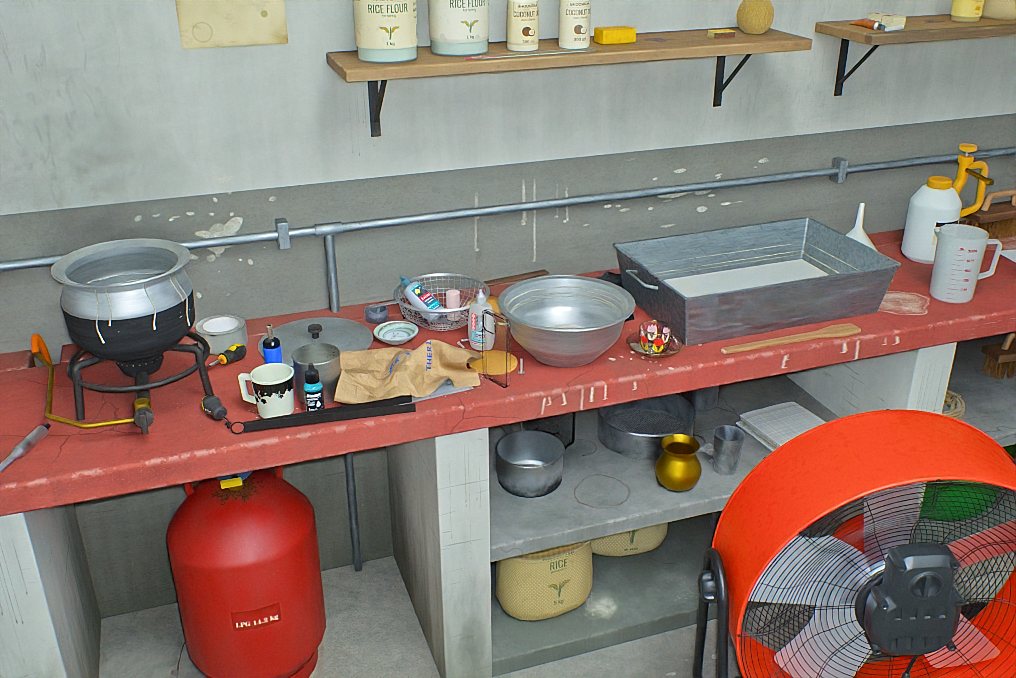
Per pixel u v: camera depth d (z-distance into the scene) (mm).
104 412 1867
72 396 1924
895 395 2366
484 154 2272
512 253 2403
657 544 2587
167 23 1940
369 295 2323
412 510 2283
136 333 1753
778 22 2382
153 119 2004
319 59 2063
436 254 2337
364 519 2583
